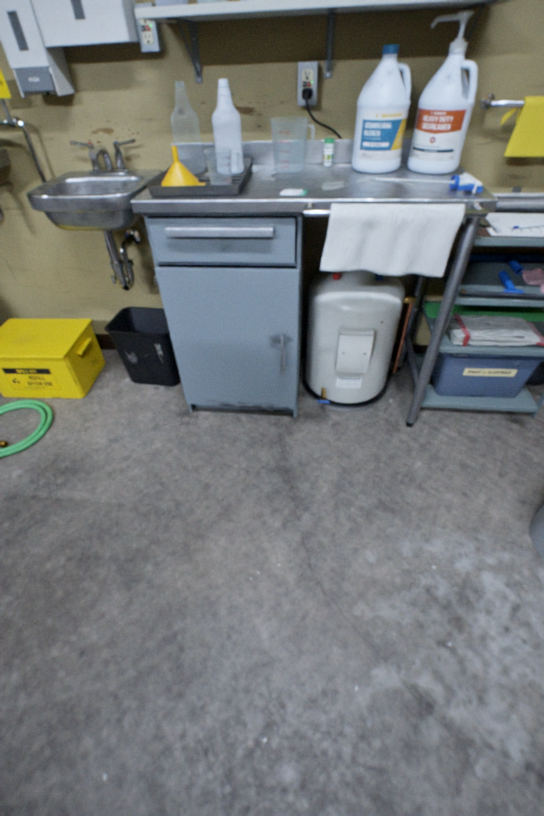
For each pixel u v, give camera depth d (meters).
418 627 1.061
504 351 1.418
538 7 1.077
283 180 1.199
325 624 1.075
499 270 1.451
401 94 1.092
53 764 0.877
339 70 1.223
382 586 1.145
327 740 0.893
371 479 1.428
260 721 0.923
